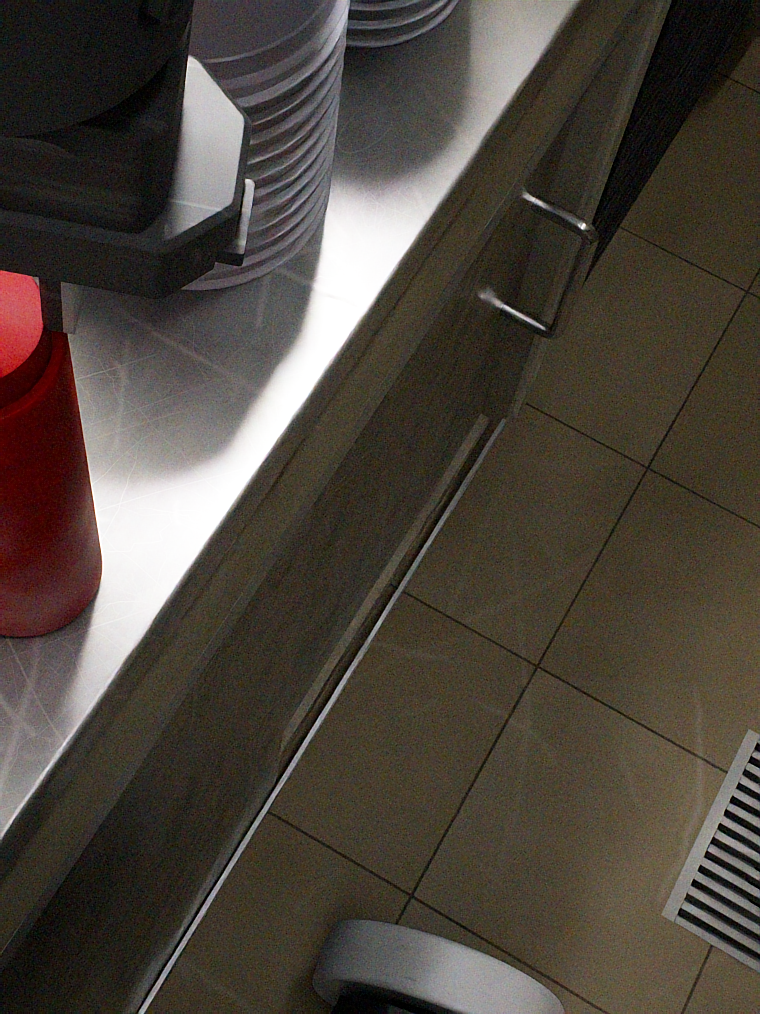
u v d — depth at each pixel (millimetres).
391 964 1275
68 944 904
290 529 850
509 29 758
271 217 658
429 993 1260
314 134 637
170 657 744
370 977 1277
